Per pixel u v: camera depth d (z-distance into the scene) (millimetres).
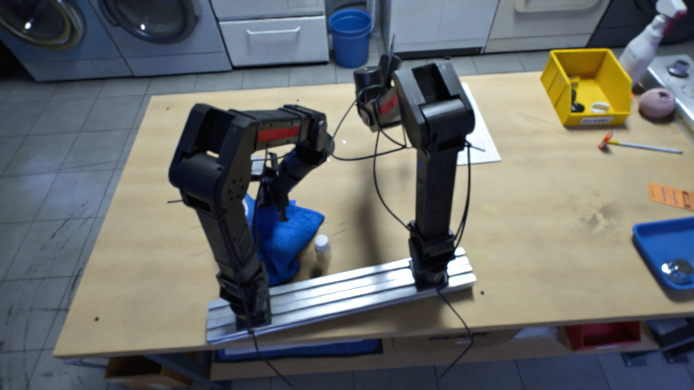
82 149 2275
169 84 2620
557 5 2391
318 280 789
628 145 1030
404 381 1475
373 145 1066
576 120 1069
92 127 2387
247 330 677
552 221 902
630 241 865
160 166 1044
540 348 1346
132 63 2565
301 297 768
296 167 708
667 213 905
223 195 454
